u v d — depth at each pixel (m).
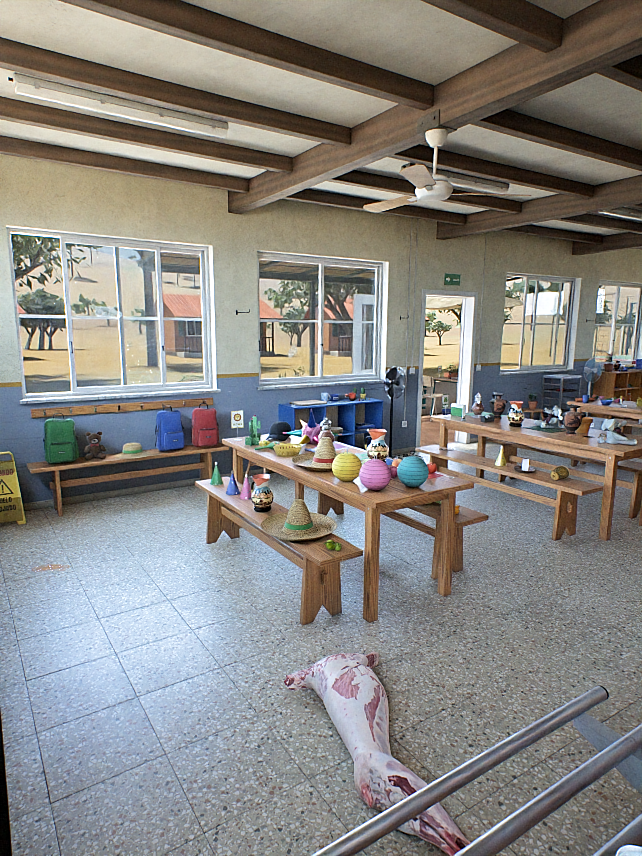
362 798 1.932
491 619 3.195
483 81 2.927
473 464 5.012
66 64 2.905
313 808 1.943
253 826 1.874
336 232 6.355
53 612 3.253
